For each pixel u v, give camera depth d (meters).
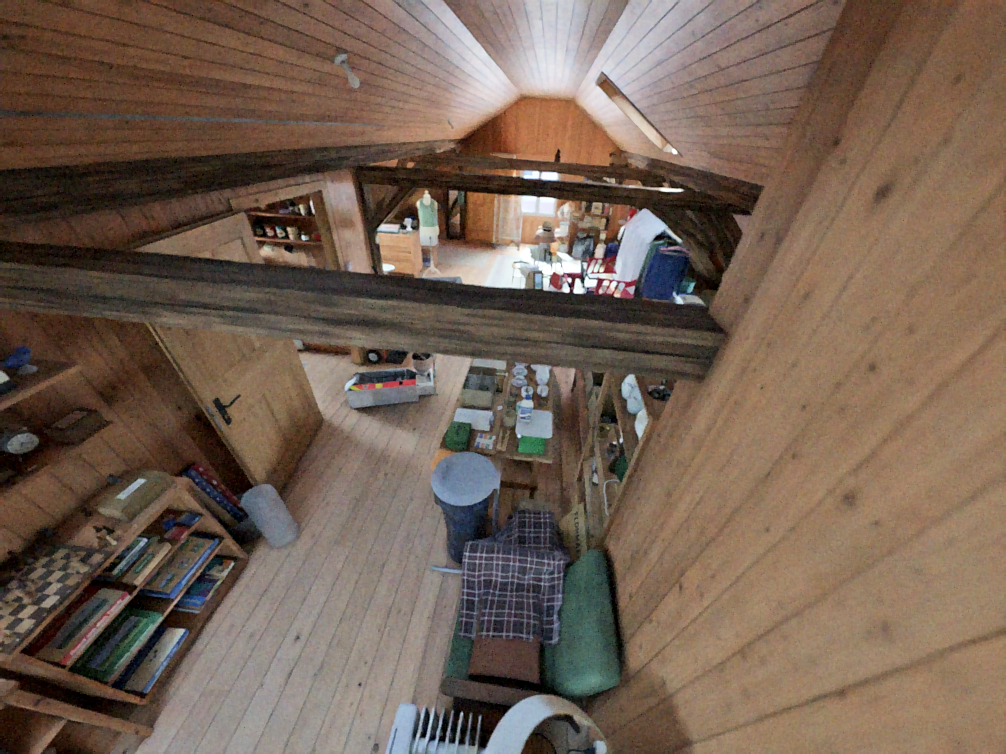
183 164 1.918
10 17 0.873
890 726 0.448
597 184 3.589
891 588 0.466
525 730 0.785
